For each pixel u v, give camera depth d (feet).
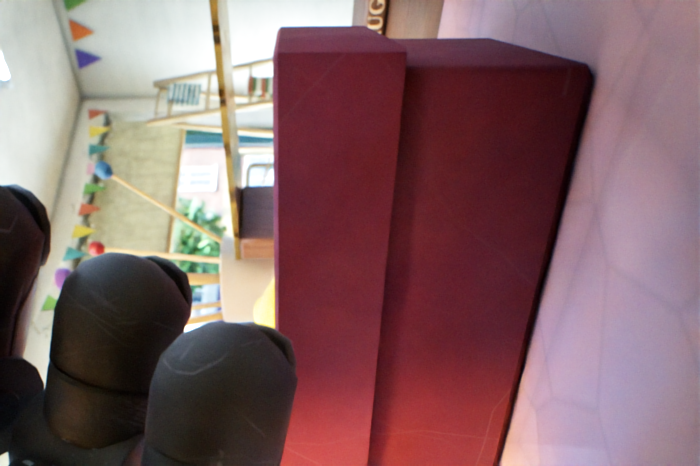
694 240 0.301
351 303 0.470
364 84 0.387
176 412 0.324
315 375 0.506
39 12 11.378
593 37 0.398
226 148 1.519
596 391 0.397
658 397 0.330
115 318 0.365
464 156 0.419
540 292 0.484
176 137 13.159
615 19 0.371
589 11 0.403
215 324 0.336
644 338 0.343
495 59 0.418
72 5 12.045
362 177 0.418
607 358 0.383
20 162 10.559
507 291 0.473
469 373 0.514
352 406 0.522
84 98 13.657
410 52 0.466
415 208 0.439
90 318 0.366
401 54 0.378
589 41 0.403
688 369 0.305
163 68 13.103
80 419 0.391
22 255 0.384
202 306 2.167
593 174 0.400
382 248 0.445
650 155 0.337
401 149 0.417
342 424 0.533
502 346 0.499
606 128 0.383
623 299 0.365
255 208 1.823
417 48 0.494
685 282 0.308
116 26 12.408
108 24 12.378
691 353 0.303
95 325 0.366
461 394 0.526
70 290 0.371
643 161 0.344
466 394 0.525
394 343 0.499
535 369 0.493
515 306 0.480
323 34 0.484
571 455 0.433
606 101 0.382
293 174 0.418
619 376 0.370
